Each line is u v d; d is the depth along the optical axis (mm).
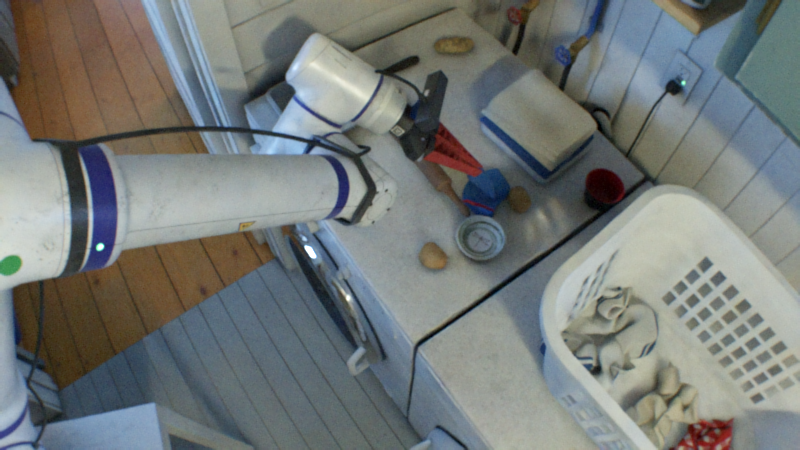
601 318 935
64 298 1902
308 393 1769
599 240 719
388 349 1218
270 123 1156
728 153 977
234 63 1087
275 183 630
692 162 1084
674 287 978
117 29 2715
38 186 360
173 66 1714
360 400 1762
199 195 529
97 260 434
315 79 816
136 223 466
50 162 378
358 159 795
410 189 1075
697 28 626
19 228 342
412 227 1033
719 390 869
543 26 1275
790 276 960
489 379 892
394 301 959
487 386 886
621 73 1136
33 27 2792
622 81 1147
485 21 1468
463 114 1174
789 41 473
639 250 869
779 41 484
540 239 1025
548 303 673
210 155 576
